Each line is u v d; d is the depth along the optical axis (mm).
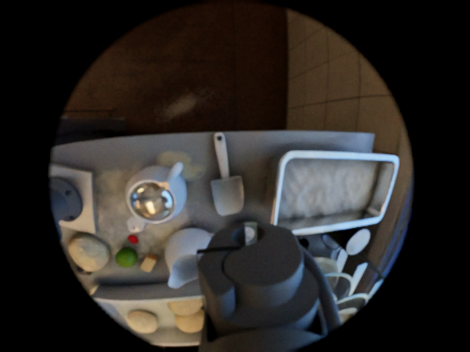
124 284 414
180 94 1046
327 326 68
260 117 1185
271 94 1144
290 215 354
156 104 1040
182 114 1090
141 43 893
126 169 319
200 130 1145
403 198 413
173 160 330
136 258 358
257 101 1144
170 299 360
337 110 679
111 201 334
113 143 299
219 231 143
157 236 381
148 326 428
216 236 130
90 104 953
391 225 453
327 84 716
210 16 905
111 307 426
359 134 385
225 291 66
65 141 622
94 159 301
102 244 350
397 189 432
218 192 359
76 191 293
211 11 892
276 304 69
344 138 381
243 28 965
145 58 932
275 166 316
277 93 1148
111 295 365
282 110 1187
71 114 940
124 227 359
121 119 1023
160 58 950
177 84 1022
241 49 1012
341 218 359
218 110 1121
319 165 320
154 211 233
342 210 378
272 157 347
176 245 335
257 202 396
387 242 469
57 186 269
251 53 1030
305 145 369
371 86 488
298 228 325
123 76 942
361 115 560
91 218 321
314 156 271
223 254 100
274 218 298
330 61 663
